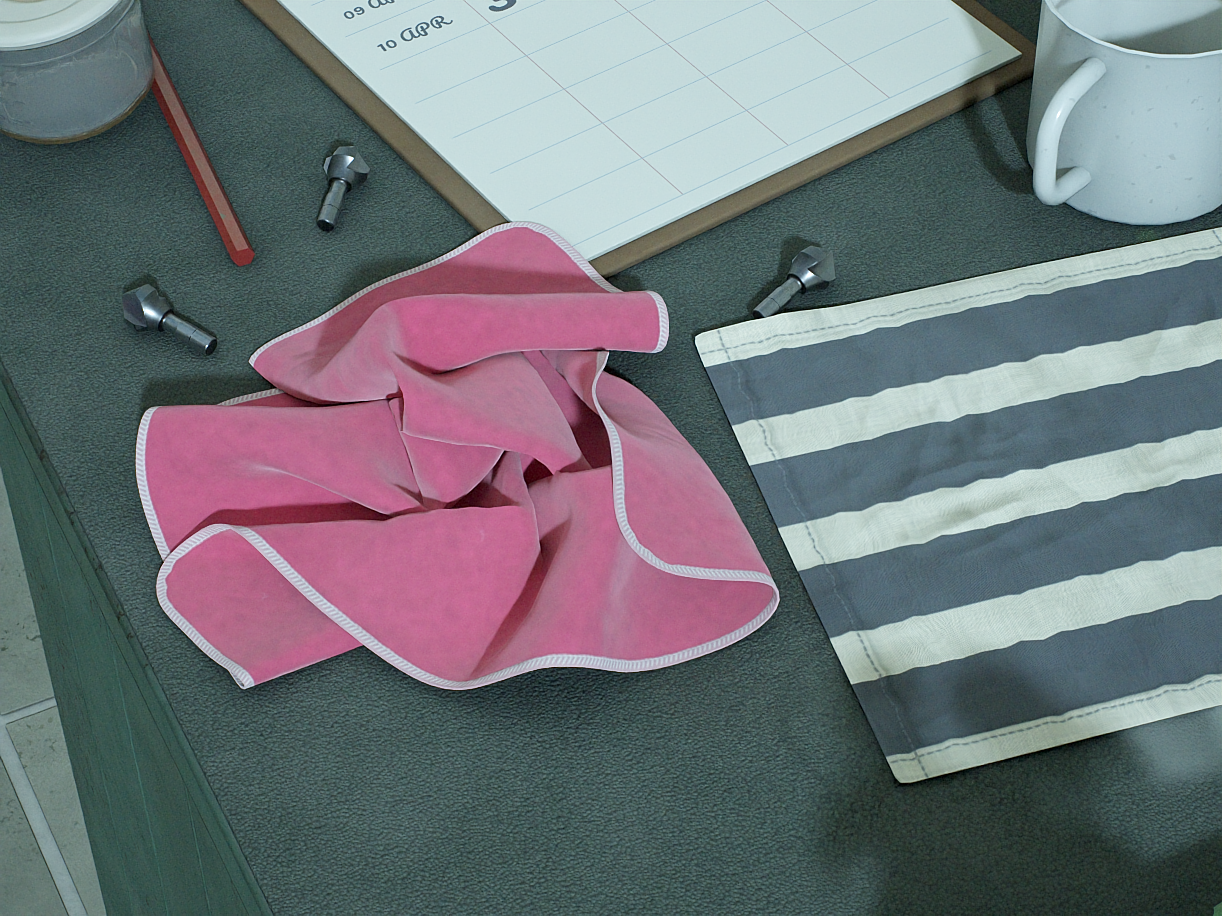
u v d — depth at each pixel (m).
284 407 0.907
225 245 1.011
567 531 0.870
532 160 1.032
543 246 0.997
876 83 1.061
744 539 0.878
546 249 0.996
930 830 0.823
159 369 0.966
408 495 0.897
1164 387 0.949
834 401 0.946
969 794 0.832
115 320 0.983
